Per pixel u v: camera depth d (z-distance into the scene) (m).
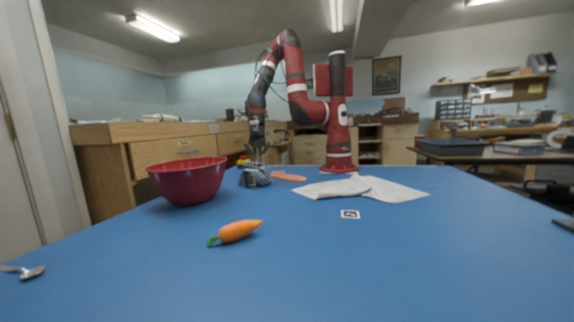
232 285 0.348
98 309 0.317
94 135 0.835
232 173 1.202
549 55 2.793
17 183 0.734
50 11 2.062
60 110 0.843
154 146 0.979
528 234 0.441
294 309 0.296
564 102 2.907
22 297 0.350
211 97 4.437
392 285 0.328
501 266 0.355
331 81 1.029
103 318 0.300
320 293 0.321
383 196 0.703
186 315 0.297
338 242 0.454
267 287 0.340
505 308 0.279
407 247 0.422
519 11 2.655
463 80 3.179
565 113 2.666
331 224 0.535
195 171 0.654
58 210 0.838
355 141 3.205
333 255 0.411
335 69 1.003
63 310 0.319
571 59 2.810
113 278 0.383
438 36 3.167
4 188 0.706
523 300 0.289
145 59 3.395
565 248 0.390
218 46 3.196
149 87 4.363
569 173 2.475
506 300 0.290
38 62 0.788
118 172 0.875
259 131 0.921
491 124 2.884
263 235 0.501
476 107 3.194
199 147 1.290
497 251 0.393
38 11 0.785
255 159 0.930
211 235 0.516
